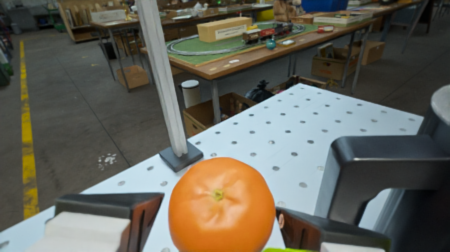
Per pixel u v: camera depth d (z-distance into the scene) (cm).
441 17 552.3
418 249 13.5
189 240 11.2
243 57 129.6
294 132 45.2
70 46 604.0
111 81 334.6
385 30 353.2
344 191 12.5
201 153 40.0
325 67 278.8
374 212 28.9
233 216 11.2
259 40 153.1
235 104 213.3
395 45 380.0
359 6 283.9
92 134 210.1
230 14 339.7
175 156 39.7
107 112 247.1
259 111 53.7
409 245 14.1
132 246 8.3
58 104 276.3
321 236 8.2
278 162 38.2
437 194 11.9
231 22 169.1
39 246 6.4
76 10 632.7
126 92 292.9
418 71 277.7
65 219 7.2
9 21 926.9
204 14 333.9
